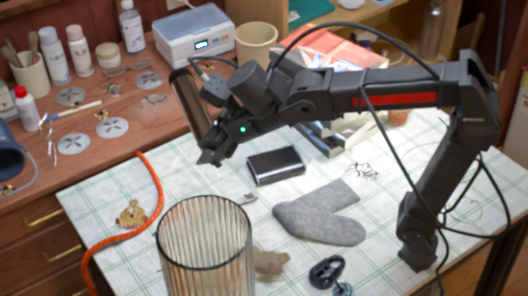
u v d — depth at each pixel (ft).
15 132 4.977
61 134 4.946
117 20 5.792
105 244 3.877
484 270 4.885
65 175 4.611
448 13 7.077
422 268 3.718
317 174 4.348
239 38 5.322
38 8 5.284
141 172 4.404
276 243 3.917
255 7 5.821
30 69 5.071
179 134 5.003
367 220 4.035
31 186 4.537
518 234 4.402
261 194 4.224
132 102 5.220
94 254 3.888
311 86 3.020
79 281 5.446
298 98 3.049
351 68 4.226
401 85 2.872
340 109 3.047
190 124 3.819
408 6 7.591
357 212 4.087
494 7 8.808
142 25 5.982
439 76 2.777
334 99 3.014
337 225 3.977
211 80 3.293
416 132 4.641
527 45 7.069
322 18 6.046
